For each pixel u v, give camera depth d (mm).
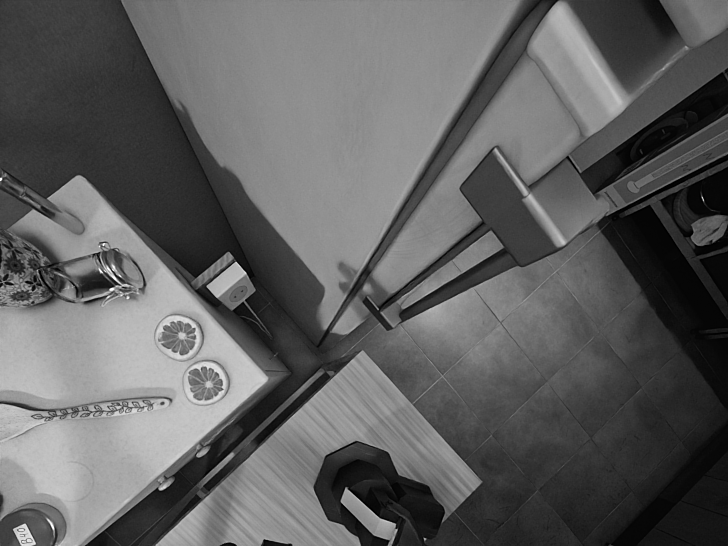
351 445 435
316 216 288
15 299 235
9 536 264
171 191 560
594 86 81
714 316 1477
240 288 411
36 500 276
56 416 263
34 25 284
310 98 175
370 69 131
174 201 585
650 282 1424
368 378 444
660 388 1454
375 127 152
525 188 113
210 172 505
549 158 102
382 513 307
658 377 1450
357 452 437
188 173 554
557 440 1396
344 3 119
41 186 398
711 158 1018
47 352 272
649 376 1444
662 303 1437
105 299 254
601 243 1384
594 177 1367
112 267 236
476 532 1363
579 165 1283
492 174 118
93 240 273
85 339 276
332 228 279
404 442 454
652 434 1459
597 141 1182
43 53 303
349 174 198
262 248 621
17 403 271
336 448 442
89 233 273
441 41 102
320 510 442
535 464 1387
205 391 286
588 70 80
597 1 77
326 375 1250
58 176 403
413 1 100
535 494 1393
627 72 79
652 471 1467
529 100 94
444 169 139
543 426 1384
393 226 211
